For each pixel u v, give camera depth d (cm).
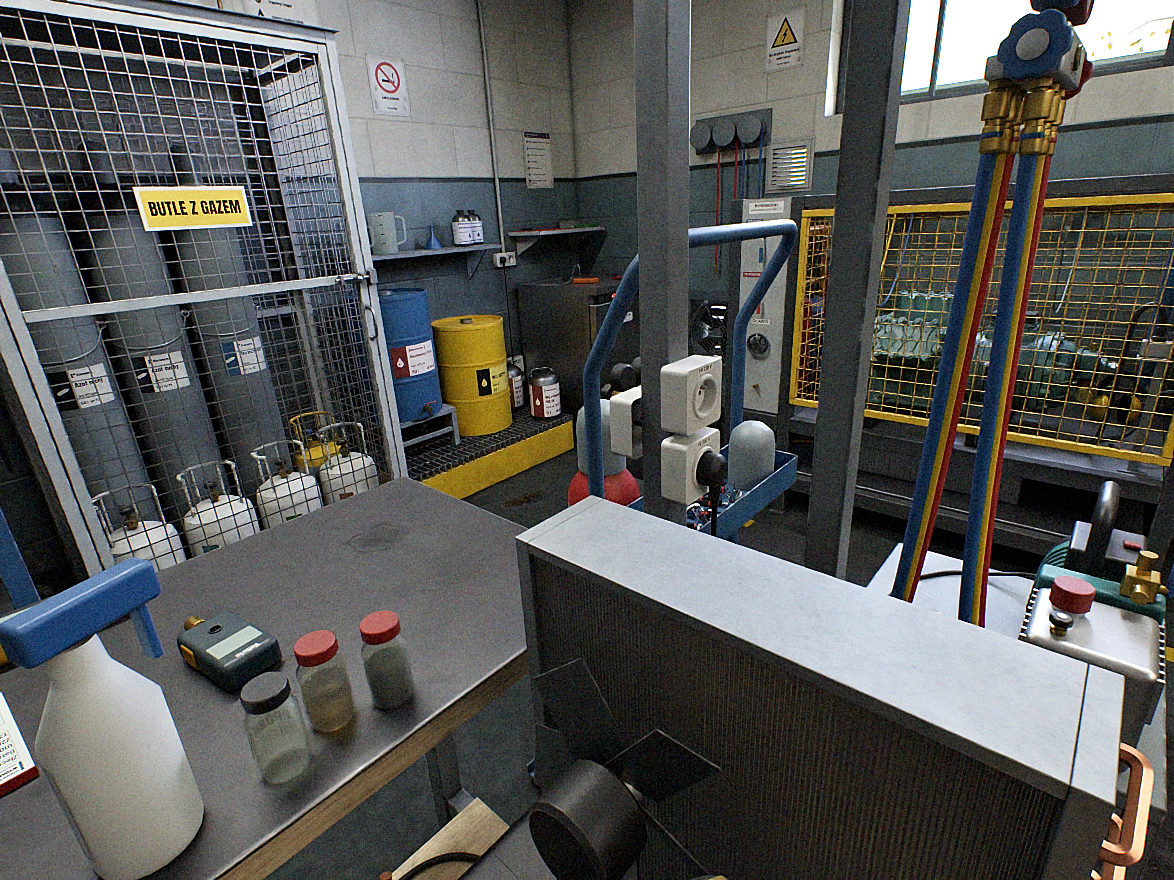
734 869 43.1
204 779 50.8
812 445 285.9
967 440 211.8
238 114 243.6
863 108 55.5
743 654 36.6
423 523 91.9
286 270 265.0
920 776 31.0
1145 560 72.0
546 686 45.2
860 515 258.7
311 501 238.3
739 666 37.1
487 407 317.6
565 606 47.4
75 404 199.7
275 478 239.4
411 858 109.2
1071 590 71.3
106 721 39.6
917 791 31.4
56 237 190.4
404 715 56.2
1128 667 64.7
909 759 31.2
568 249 397.9
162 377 216.5
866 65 54.4
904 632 35.4
